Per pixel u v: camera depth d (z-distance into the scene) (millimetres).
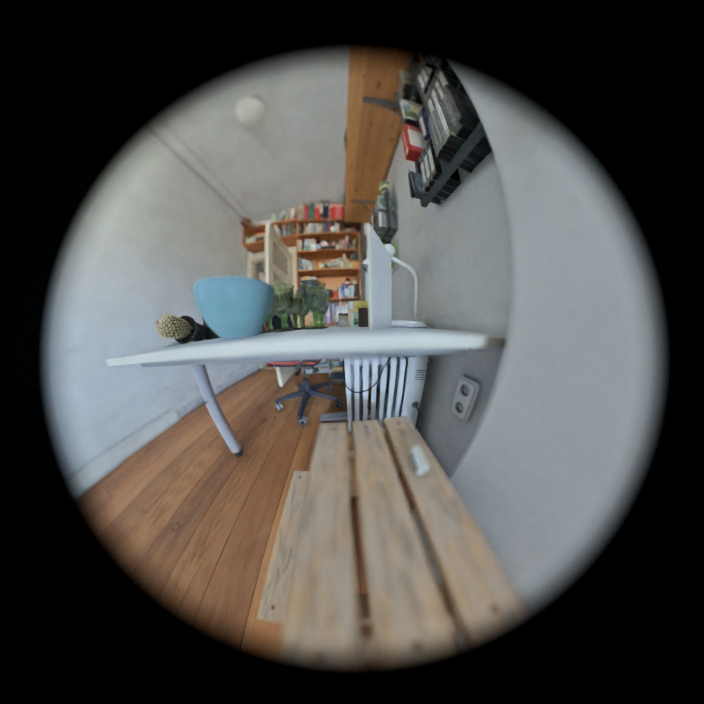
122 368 325
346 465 203
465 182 200
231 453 584
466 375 372
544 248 67
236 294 187
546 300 82
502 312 236
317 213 1382
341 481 174
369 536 98
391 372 525
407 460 205
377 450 234
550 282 73
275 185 930
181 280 732
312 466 198
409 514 119
